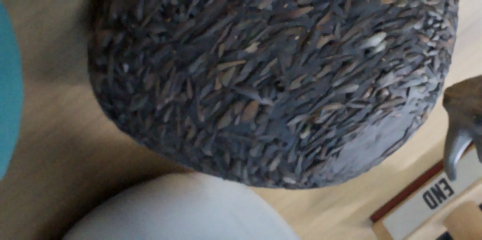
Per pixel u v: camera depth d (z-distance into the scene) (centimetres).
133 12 19.0
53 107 22.8
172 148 20.5
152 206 26.4
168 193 26.8
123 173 27.2
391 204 43.0
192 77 19.0
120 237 25.9
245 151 19.8
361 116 19.7
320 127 19.5
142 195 26.8
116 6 19.3
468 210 42.4
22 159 23.8
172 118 19.7
